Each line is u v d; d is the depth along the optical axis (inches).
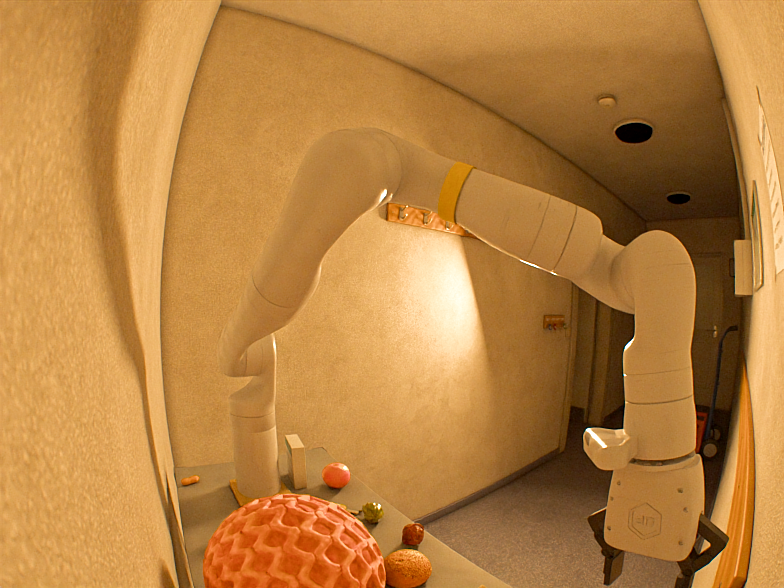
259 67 43.98
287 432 50.68
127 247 11.61
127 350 12.13
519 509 74.20
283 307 17.34
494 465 83.80
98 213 6.46
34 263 3.05
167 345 39.50
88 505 4.19
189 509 19.66
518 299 85.92
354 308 57.61
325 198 12.60
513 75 61.89
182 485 22.57
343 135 11.49
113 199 7.94
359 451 58.95
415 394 66.39
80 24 2.34
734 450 42.17
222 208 43.44
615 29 41.24
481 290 76.92
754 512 11.48
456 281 71.96
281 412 50.10
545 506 74.47
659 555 8.68
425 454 68.72
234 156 43.71
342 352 56.50
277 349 49.64
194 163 40.17
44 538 2.09
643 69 49.80
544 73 59.40
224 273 44.30
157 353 31.95
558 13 41.08
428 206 14.63
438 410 70.36
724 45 20.56
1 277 2.11
